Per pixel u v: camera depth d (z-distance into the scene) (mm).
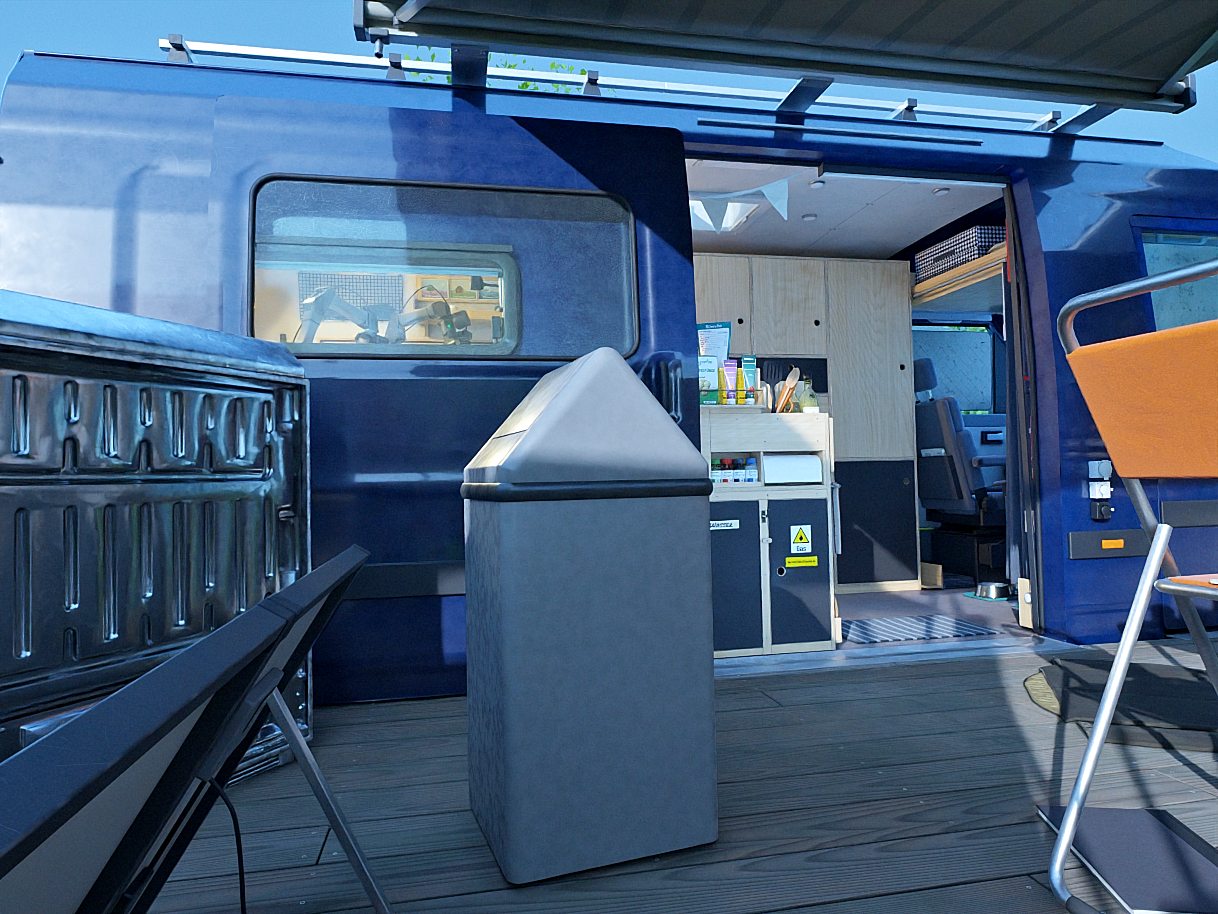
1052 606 2822
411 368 2232
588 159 2441
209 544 1553
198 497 1525
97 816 419
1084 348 1172
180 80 2386
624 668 1232
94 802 390
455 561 2220
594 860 1201
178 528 1492
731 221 3843
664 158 2496
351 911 1120
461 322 3398
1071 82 2849
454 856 1279
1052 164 2956
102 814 430
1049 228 2874
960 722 1906
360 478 2184
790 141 2744
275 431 1707
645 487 1250
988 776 1566
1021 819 1369
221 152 2212
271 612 575
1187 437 1086
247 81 2439
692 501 1288
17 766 253
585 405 1225
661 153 2498
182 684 378
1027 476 2922
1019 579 3020
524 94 2644
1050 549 2827
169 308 2225
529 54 2483
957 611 3417
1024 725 1880
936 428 4185
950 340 4831
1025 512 2983
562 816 1185
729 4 2373
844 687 2240
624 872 1216
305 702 1774
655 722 1248
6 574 1210
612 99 2705
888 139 2848
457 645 2226
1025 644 2731
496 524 1211
